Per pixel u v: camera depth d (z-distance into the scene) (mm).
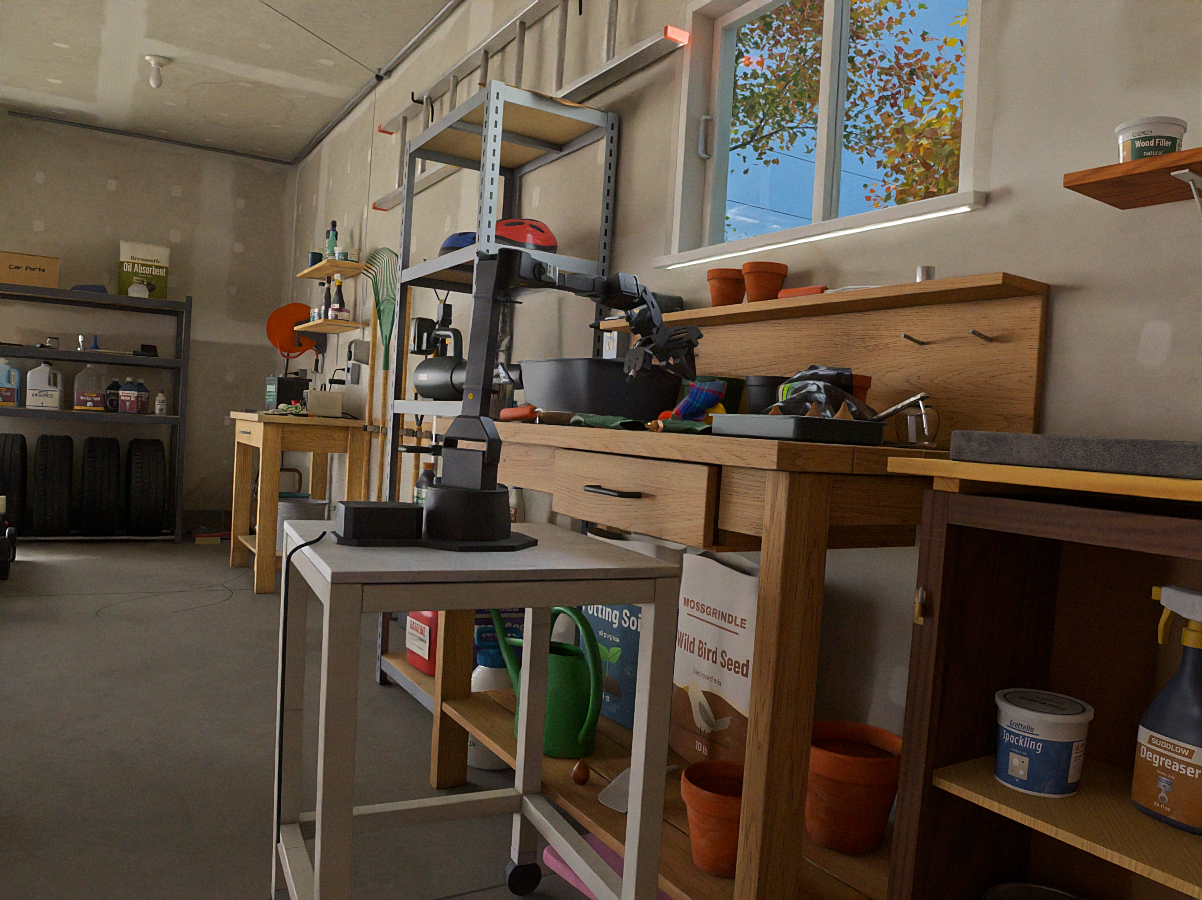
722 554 1906
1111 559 1177
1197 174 1090
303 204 5961
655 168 2354
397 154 4245
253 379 6140
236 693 2709
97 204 5551
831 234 1777
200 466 5994
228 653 3140
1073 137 1356
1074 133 1354
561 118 2523
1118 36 1293
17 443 4987
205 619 3608
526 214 3010
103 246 5588
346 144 5067
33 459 5461
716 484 1251
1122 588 1162
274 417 4152
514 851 1651
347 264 4441
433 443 3185
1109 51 1306
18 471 4900
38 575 4209
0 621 3312
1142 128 1145
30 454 5450
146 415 5335
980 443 1033
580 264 2467
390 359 4207
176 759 2166
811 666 1167
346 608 1033
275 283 6173
